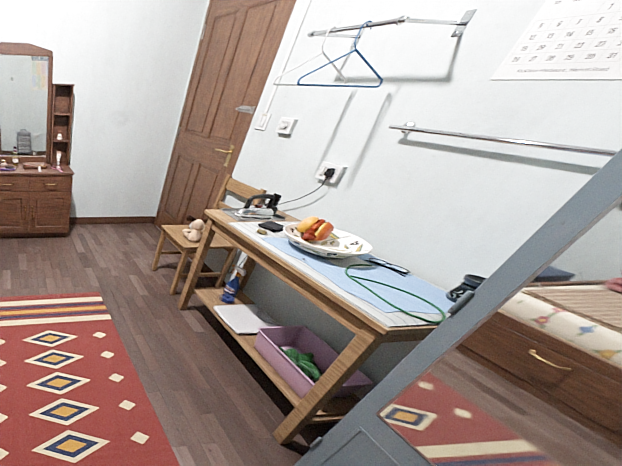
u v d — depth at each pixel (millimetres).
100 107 2965
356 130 1504
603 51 871
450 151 1184
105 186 3419
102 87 2871
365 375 1500
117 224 3663
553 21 949
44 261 2862
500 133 1062
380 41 1395
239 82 2261
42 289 2475
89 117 3005
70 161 3226
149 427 1497
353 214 1529
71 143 3125
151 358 1882
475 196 1124
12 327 2077
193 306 2339
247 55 2177
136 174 3377
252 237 1556
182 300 2250
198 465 1358
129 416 1544
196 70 2767
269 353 1597
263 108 2052
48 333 2037
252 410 1597
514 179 1036
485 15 1087
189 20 2650
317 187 1706
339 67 1572
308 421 1343
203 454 1399
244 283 2200
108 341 1989
